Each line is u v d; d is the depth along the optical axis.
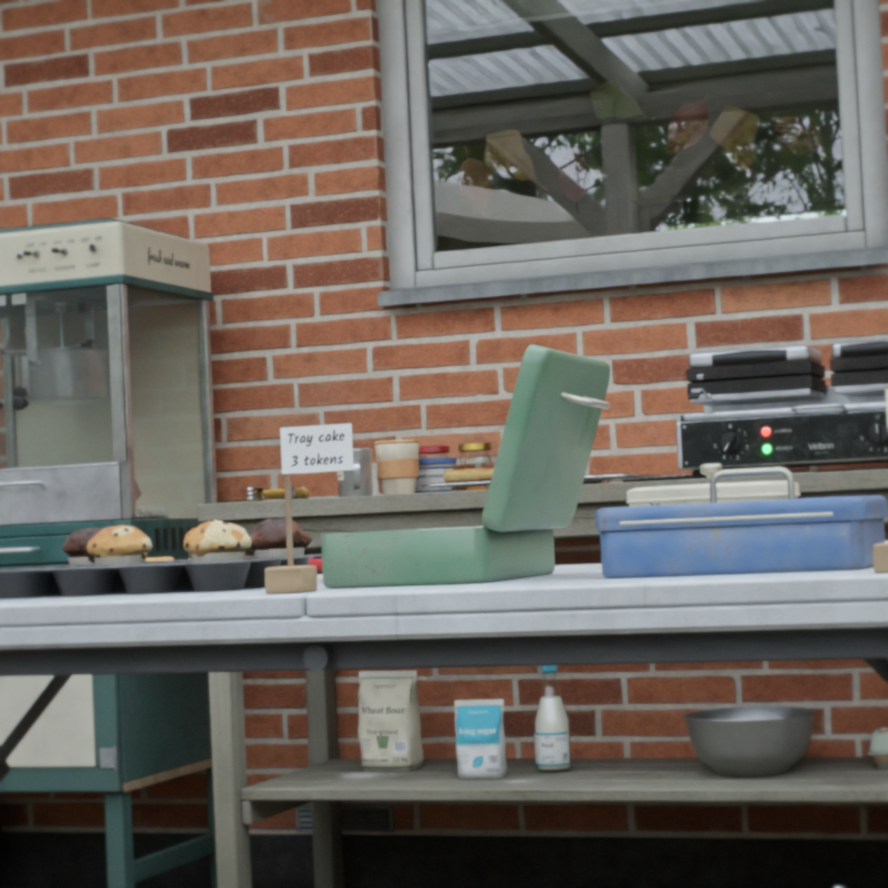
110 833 3.975
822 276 4.090
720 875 4.127
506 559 2.048
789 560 1.890
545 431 2.030
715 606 1.774
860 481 3.511
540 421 2.005
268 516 3.889
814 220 4.151
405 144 4.446
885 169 4.093
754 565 1.901
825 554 1.879
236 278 4.528
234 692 3.939
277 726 4.471
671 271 4.151
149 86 4.611
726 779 3.746
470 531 1.989
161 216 4.597
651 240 4.266
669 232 4.254
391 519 3.828
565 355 2.031
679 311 4.184
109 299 4.076
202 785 4.531
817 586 1.741
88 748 3.966
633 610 1.798
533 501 2.055
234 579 2.130
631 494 2.343
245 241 4.523
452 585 1.973
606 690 4.220
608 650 1.845
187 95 4.582
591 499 3.673
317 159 4.468
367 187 4.426
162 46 4.603
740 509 1.902
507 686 4.293
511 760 4.196
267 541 2.278
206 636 1.937
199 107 4.567
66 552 2.365
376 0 4.470
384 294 4.363
